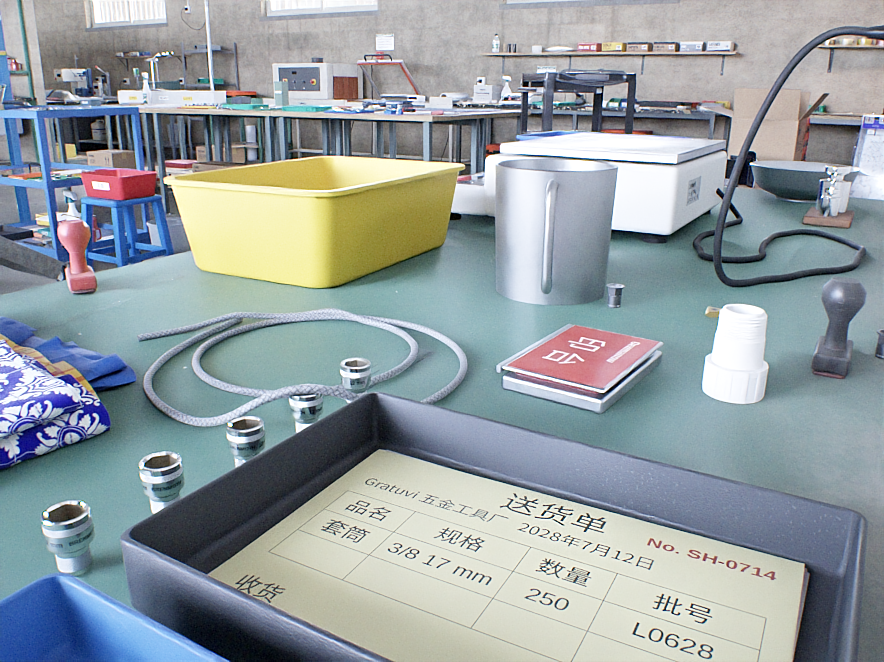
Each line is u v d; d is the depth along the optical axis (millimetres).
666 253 815
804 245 867
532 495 320
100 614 218
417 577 266
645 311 603
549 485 327
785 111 4019
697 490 292
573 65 7477
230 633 225
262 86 9602
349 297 634
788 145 4077
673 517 300
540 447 324
